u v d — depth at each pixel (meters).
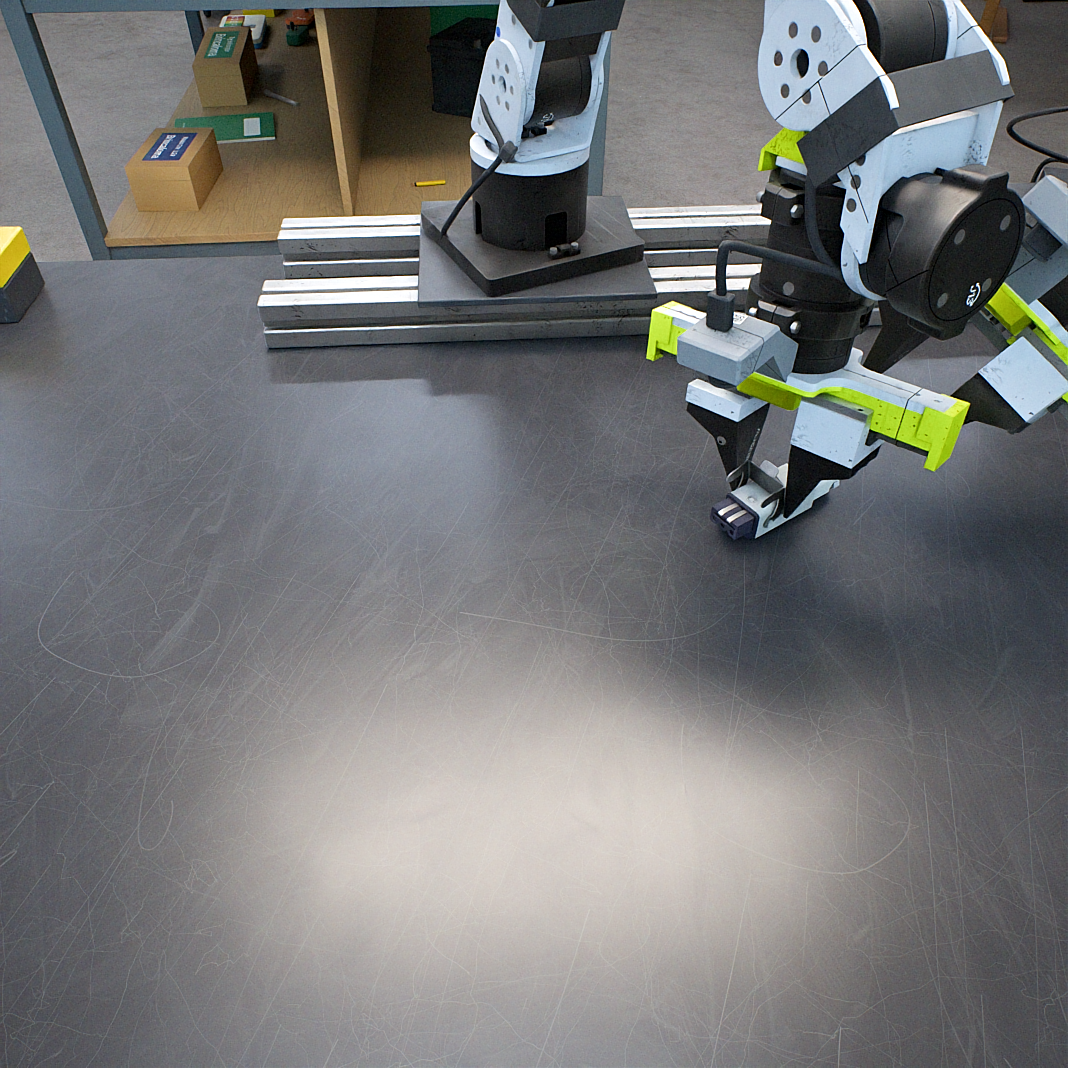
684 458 0.604
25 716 0.449
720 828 0.405
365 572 0.524
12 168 2.815
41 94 1.708
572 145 0.665
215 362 0.690
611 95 3.360
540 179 0.658
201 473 0.591
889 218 0.386
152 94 3.350
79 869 0.390
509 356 0.698
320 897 0.381
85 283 0.783
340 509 0.565
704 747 0.436
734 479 0.550
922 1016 0.347
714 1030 0.343
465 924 0.373
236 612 0.500
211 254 1.967
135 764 0.429
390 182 2.143
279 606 0.504
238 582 0.518
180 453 0.606
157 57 3.695
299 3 1.652
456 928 0.372
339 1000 0.351
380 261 0.783
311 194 2.089
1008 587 0.516
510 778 0.423
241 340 0.714
